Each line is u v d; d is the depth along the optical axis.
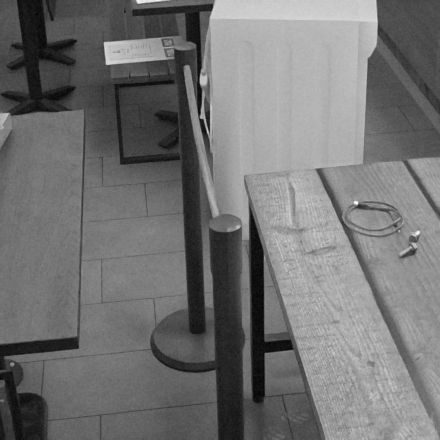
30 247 2.394
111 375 3.199
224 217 1.968
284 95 3.622
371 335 2.075
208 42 3.815
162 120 4.989
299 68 3.563
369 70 5.504
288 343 2.967
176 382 3.157
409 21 5.208
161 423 2.988
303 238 2.434
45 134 2.977
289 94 3.618
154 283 3.670
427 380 1.940
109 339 3.372
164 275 3.716
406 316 2.131
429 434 1.804
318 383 1.942
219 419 2.159
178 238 3.953
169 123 4.954
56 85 5.460
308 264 2.328
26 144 2.919
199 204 3.095
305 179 2.711
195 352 3.238
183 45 2.871
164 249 3.882
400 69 5.502
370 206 2.547
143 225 4.055
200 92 4.766
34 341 2.061
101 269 3.767
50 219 2.514
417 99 5.119
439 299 2.183
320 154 3.710
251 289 2.863
